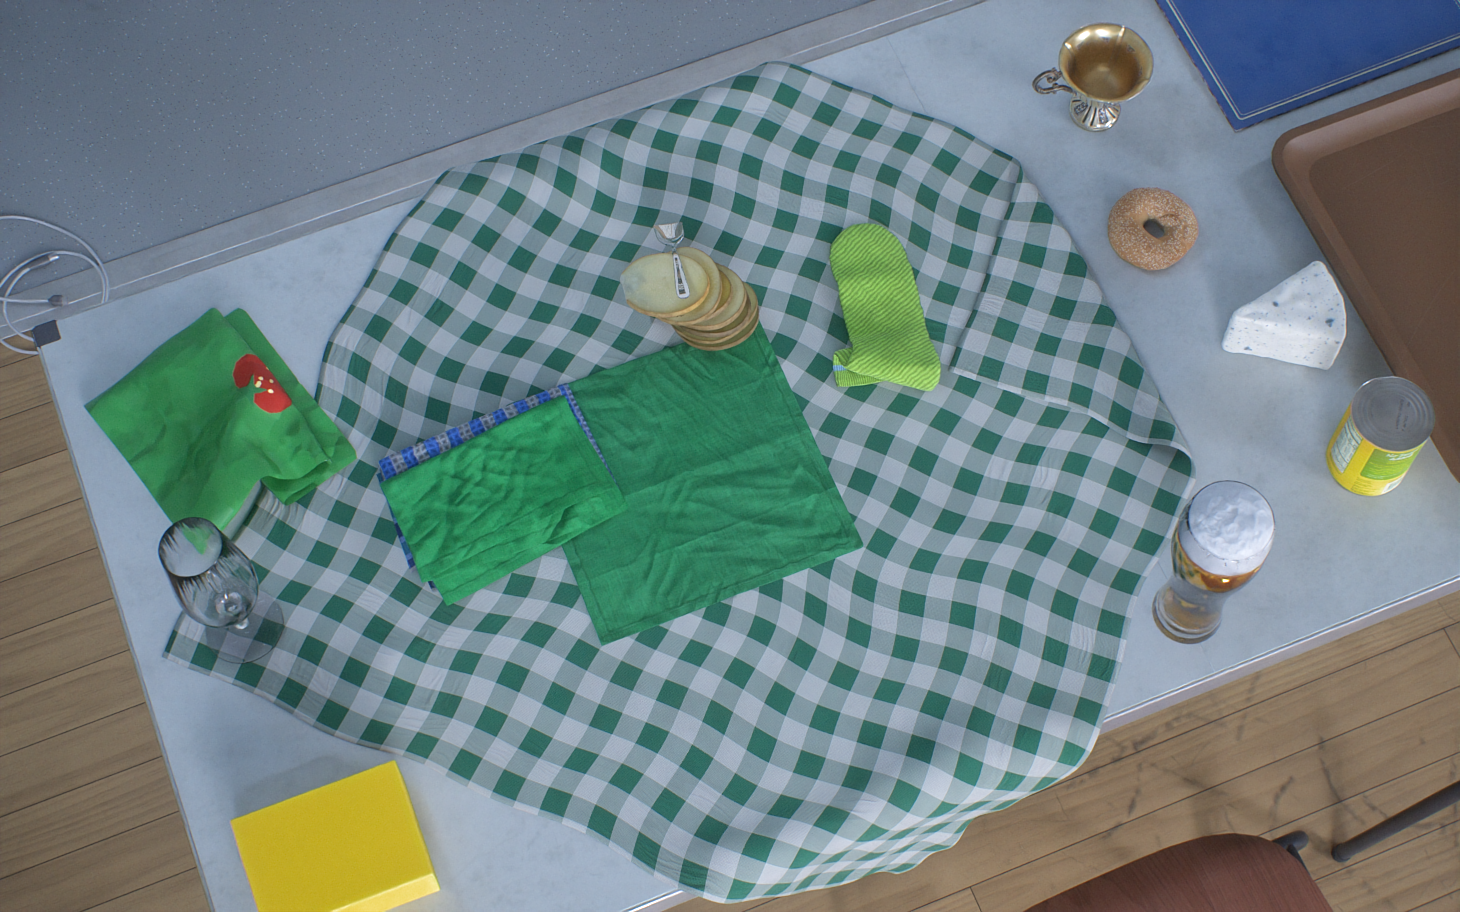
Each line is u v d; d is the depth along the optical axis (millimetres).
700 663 2089
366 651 2092
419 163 3177
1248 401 2199
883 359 2189
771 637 2099
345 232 2280
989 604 2112
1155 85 2350
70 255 3120
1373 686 2858
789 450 2176
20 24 3279
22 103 3223
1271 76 2348
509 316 2239
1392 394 2089
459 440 2163
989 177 2303
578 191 2287
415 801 2036
